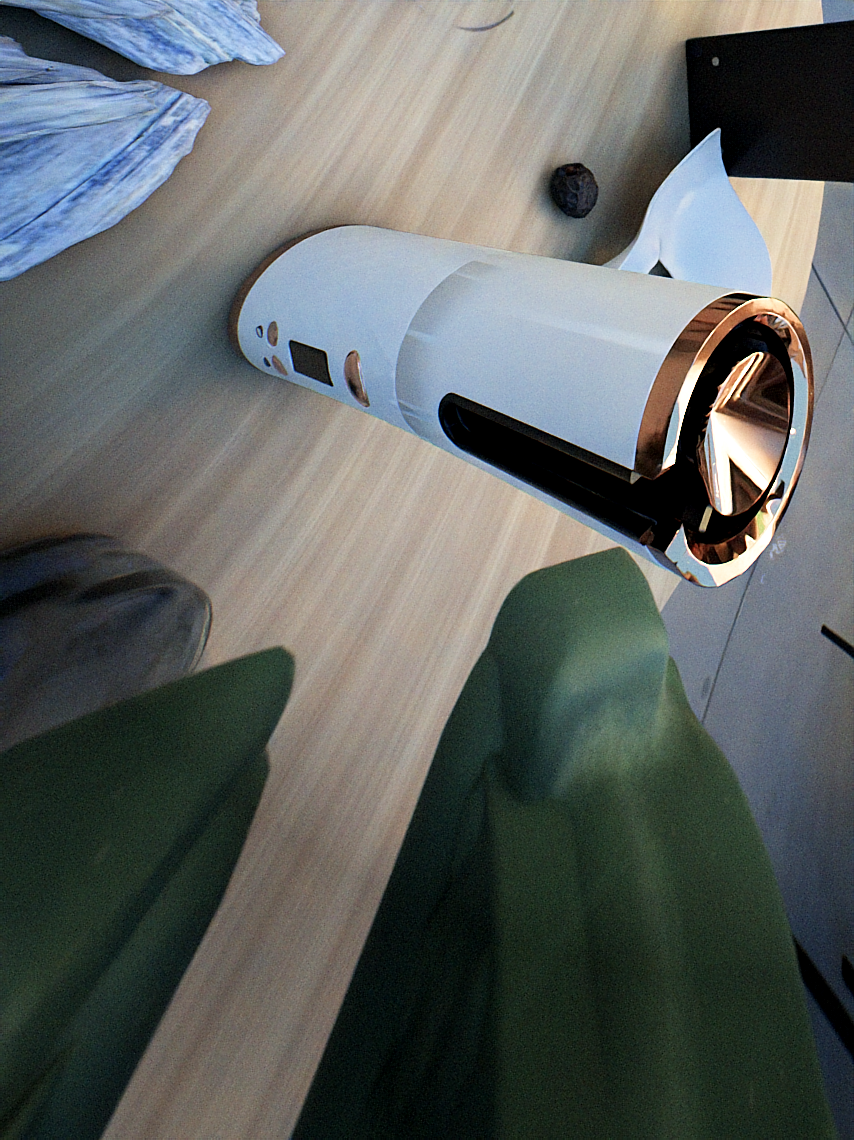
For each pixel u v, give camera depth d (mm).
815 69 368
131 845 56
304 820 270
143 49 207
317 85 249
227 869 61
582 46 352
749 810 65
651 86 396
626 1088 53
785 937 60
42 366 209
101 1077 58
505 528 315
